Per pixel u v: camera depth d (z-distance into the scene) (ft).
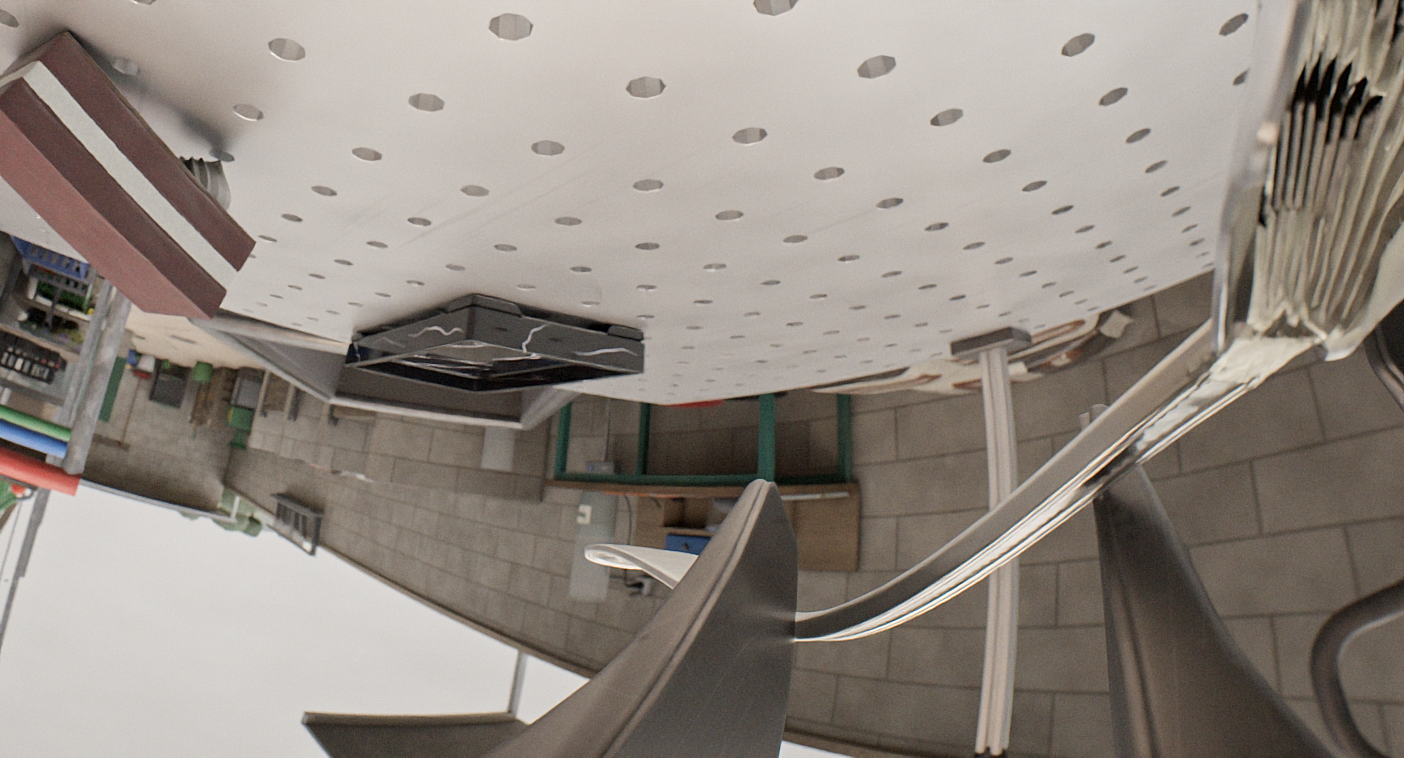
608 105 0.661
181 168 0.831
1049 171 0.578
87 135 0.740
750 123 0.635
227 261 0.846
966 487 4.219
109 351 2.319
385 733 7.313
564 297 1.256
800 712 4.279
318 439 12.944
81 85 0.749
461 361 1.777
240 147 0.930
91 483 26.873
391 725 7.648
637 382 2.017
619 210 0.867
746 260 0.949
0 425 2.790
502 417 6.646
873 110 0.569
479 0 0.570
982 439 4.325
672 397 2.245
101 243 0.786
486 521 11.714
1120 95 0.443
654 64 0.590
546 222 0.945
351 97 0.751
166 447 31.626
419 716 7.877
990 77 0.483
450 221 1.008
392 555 14.218
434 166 0.856
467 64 0.652
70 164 0.713
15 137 0.697
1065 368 3.584
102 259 0.826
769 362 1.567
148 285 0.813
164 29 0.713
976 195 0.659
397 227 1.074
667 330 1.374
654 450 8.802
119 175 0.759
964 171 0.621
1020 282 0.881
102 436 30.747
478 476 10.501
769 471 5.242
